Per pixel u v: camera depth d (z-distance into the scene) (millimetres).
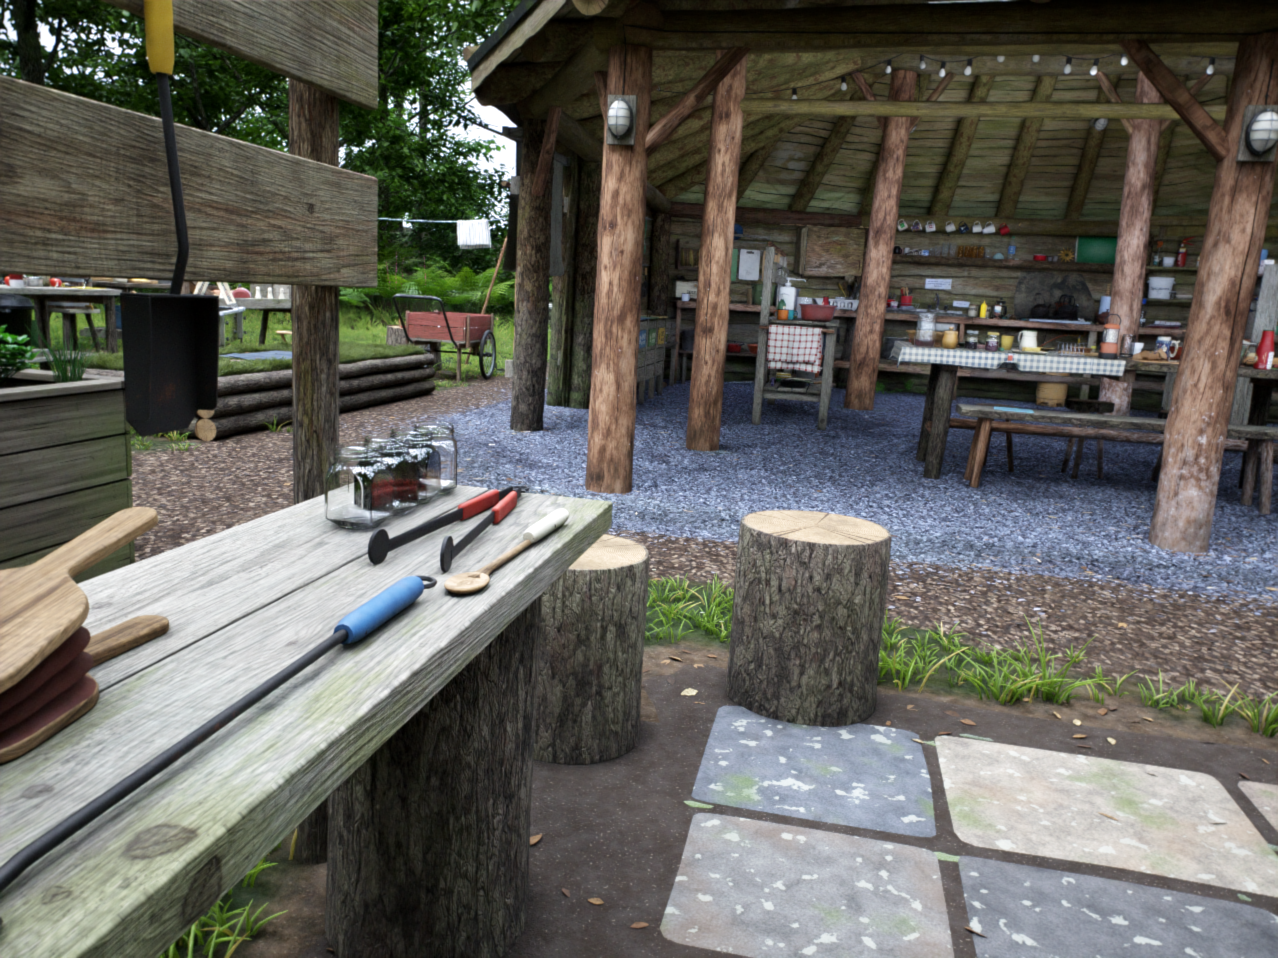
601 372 4621
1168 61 8170
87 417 2902
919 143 10018
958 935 1541
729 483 5154
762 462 5864
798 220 10769
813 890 1629
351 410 7016
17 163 881
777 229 10975
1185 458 4179
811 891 1626
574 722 1989
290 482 4519
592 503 1523
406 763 1296
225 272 1182
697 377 6113
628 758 2047
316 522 1307
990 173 10308
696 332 6084
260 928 1462
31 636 676
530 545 1255
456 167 21648
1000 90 9190
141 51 26724
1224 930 1601
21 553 2716
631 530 4012
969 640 2914
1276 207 9909
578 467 5361
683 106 4397
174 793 621
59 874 535
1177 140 9476
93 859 549
